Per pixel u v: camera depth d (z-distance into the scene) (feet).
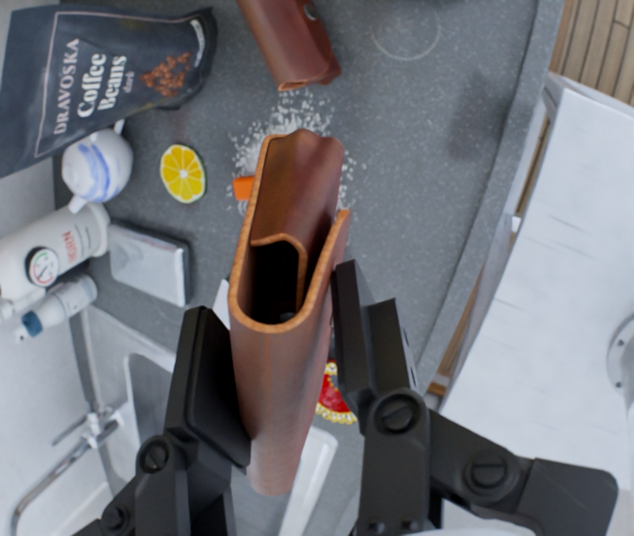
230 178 1.473
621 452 1.488
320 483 1.936
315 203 0.380
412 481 0.252
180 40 1.110
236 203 1.503
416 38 1.060
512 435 1.682
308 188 0.384
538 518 0.224
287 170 0.399
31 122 0.896
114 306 2.047
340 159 0.446
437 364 1.379
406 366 0.332
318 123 1.272
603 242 1.250
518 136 1.014
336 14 1.113
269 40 0.974
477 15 0.969
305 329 0.311
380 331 0.363
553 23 0.857
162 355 2.012
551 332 1.446
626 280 1.256
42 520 2.458
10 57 0.726
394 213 1.292
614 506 0.205
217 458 0.367
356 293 0.364
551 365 1.492
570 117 1.152
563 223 1.289
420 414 0.282
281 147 0.430
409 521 0.235
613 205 1.192
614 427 1.464
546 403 1.559
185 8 1.275
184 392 0.357
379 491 0.255
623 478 1.526
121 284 1.951
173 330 1.917
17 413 2.075
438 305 1.351
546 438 1.619
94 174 1.440
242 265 0.333
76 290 1.945
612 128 1.104
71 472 2.693
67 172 1.437
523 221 1.348
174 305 1.845
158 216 1.679
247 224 0.358
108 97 1.028
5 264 1.399
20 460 2.161
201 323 0.413
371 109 1.193
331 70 1.132
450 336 1.321
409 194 1.250
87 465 2.864
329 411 1.600
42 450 2.347
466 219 1.209
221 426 0.379
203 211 1.576
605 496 0.213
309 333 0.325
